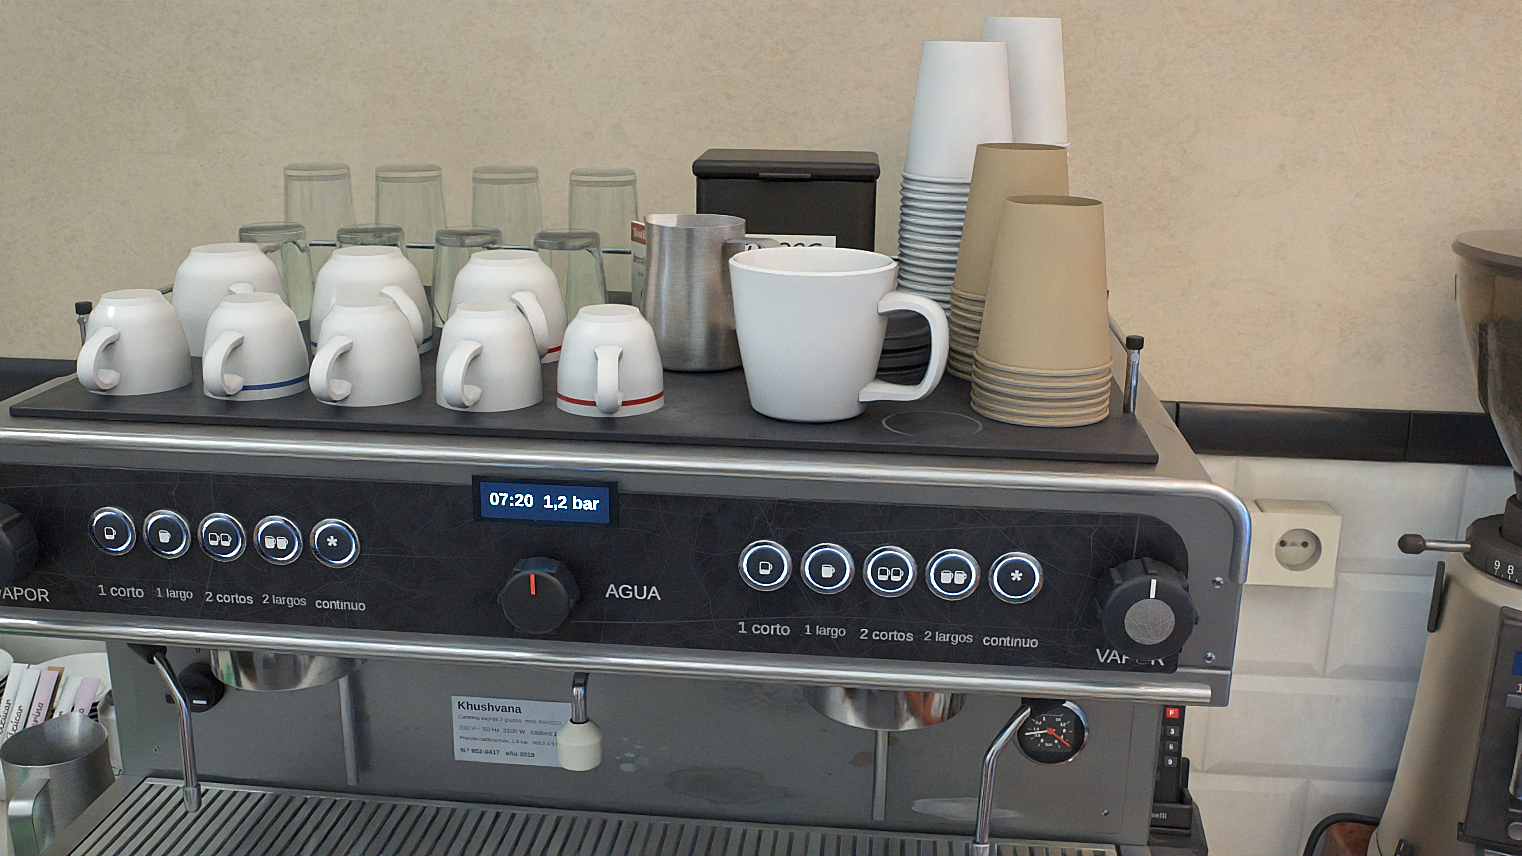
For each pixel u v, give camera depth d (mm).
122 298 833
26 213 1294
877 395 792
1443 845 1100
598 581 771
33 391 862
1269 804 1330
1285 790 1325
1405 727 1295
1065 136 1034
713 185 965
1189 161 1178
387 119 1236
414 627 790
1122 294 1214
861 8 1171
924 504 742
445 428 781
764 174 950
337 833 957
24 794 1007
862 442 760
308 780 1014
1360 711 1295
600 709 972
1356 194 1171
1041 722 938
